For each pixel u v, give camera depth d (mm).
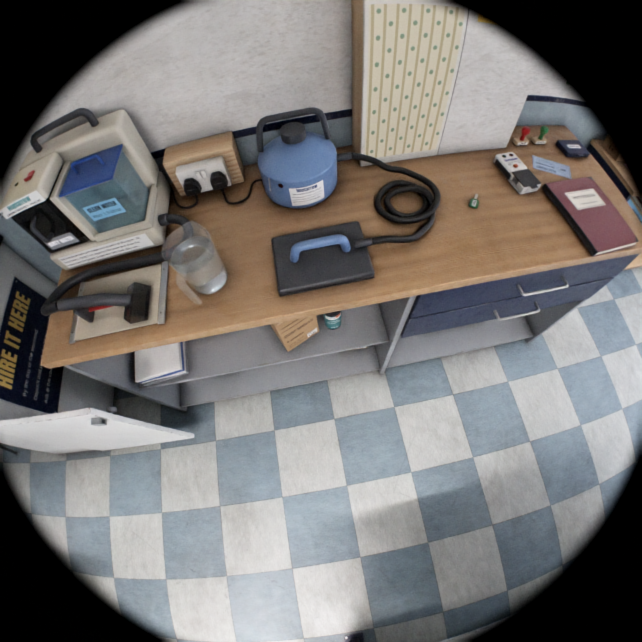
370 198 885
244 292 785
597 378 1411
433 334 1511
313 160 789
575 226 771
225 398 1468
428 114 812
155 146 875
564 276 850
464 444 1360
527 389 1432
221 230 883
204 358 1194
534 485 1250
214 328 749
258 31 656
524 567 1110
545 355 1493
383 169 882
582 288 963
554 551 1115
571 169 888
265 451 1426
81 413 777
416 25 593
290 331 1047
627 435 1270
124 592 1181
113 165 674
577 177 871
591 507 1165
